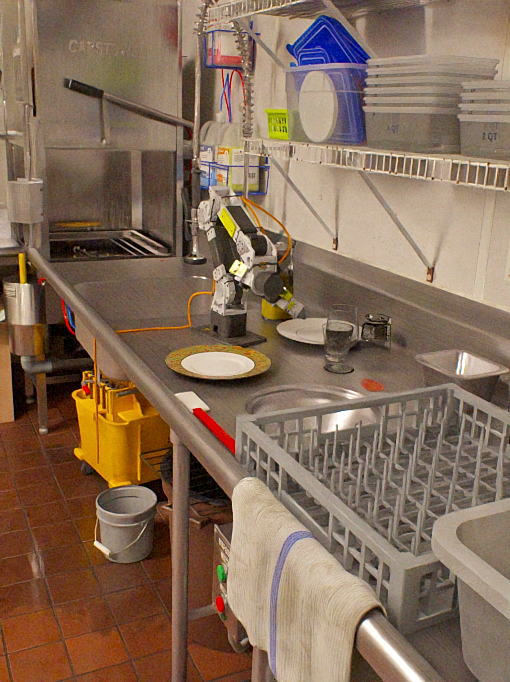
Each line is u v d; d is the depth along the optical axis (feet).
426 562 2.940
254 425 4.181
